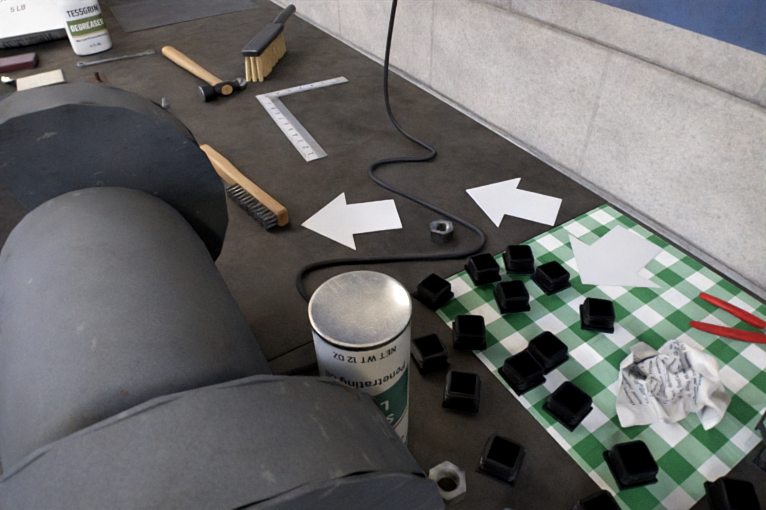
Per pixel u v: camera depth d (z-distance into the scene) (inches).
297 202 29.61
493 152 33.55
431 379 20.27
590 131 29.50
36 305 10.81
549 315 22.63
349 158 33.25
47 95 15.02
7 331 10.93
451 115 37.71
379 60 47.23
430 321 22.57
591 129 29.38
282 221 27.62
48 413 8.96
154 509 5.84
